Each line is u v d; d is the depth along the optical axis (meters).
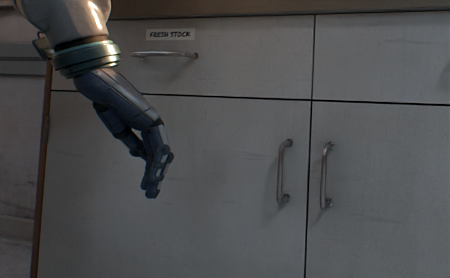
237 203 0.646
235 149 0.654
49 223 0.756
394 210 0.574
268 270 0.623
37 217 0.766
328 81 0.616
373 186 0.585
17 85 1.606
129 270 0.698
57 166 0.760
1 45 1.615
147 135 0.456
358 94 0.601
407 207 0.569
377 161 0.586
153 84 0.709
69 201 0.746
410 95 0.578
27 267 1.333
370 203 0.585
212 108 0.671
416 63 0.579
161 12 0.690
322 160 0.570
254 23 0.659
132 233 0.701
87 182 0.737
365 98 0.597
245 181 0.645
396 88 0.585
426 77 0.574
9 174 1.586
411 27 0.585
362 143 0.594
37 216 0.766
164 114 0.698
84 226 0.732
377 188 0.583
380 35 0.597
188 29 0.695
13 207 1.569
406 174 0.573
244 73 0.659
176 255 0.673
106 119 0.425
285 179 0.625
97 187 0.730
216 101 0.670
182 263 0.668
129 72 0.726
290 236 0.617
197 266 0.660
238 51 0.664
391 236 0.573
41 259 0.756
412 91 0.578
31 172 1.554
